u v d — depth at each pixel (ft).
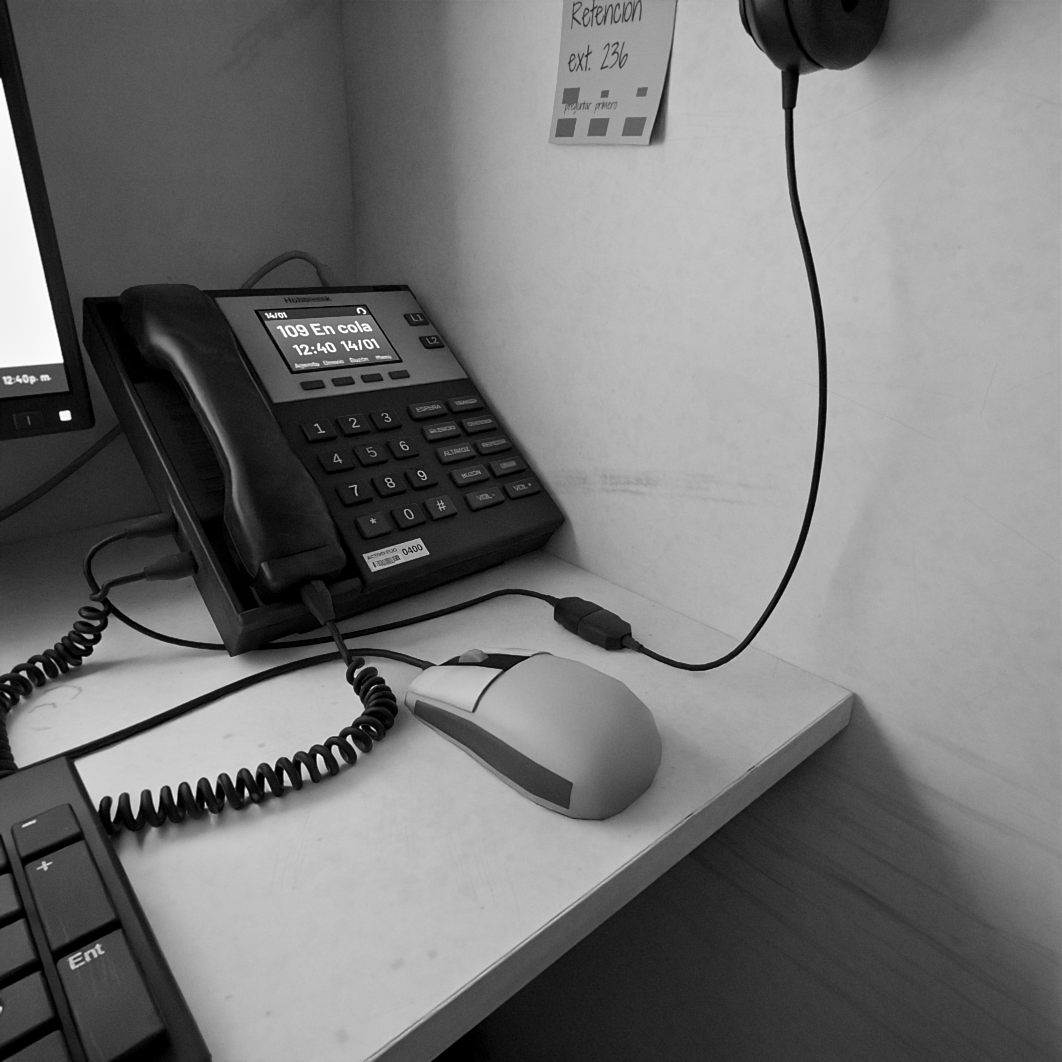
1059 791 0.968
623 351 1.349
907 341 0.982
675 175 1.186
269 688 1.129
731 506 1.250
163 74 1.565
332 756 0.929
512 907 0.770
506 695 0.944
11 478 1.592
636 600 1.431
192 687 1.127
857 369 1.040
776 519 1.191
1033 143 0.835
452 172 1.591
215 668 1.177
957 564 0.999
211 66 1.618
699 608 1.353
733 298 1.159
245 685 1.127
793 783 1.284
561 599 1.346
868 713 1.147
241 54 1.650
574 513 1.547
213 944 0.723
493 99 1.450
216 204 1.703
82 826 0.780
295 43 1.716
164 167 1.614
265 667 1.183
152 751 0.987
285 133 1.758
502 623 1.334
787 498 1.168
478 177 1.533
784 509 1.176
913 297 0.964
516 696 0.935
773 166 1.063
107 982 0.614
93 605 1.363
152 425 1.243
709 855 1.478
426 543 1.342
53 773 0.844
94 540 1.644
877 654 1.114
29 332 1.175
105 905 0.677
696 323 1.220
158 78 1.561
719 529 1.279
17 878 0.719
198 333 1.259
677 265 1.222
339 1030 0.648
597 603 1.416
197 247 1.703
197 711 1.071
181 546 1.239
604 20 1.217
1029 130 0.835
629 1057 1.852
